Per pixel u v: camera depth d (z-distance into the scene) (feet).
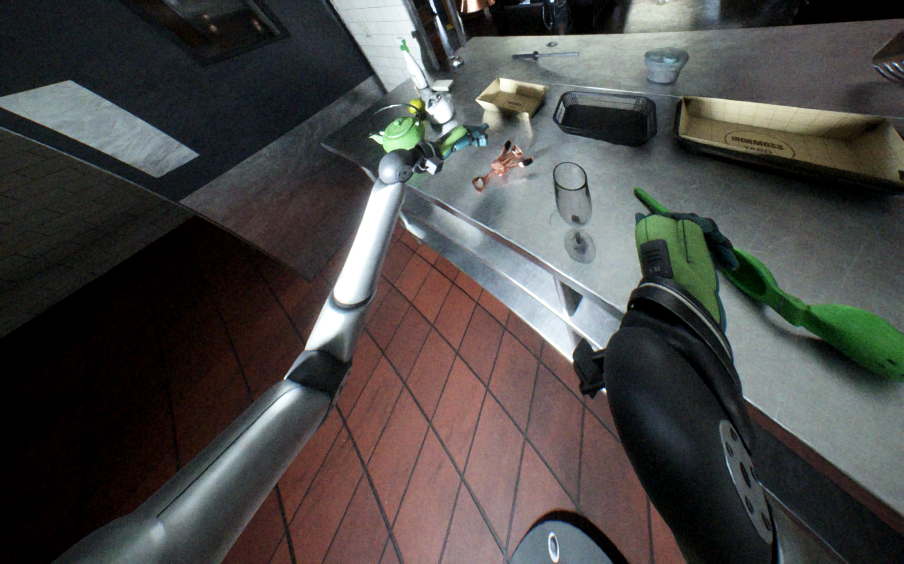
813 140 1.946
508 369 3.609
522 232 1.818
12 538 4.265
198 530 0.943
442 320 4.149
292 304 5.050
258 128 4.275
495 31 14.357
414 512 3.186
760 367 1.257
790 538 0.625
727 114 2.158
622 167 2.041
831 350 1.279
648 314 0.827
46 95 3.117
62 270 6.341
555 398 3.371
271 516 3.514
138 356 5.315
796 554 0.618
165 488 0.985
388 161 1.612
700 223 1.039
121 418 4.721
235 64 4.034
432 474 3.284
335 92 5.205
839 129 1.906
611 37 3.851
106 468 4.371
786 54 2.693
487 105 3.003
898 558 1.699
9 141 5.767
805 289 1.408
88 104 3.258
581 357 0.948
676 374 0.660
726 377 0.702
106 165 3.365
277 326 4.860
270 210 4.506
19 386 5.658
